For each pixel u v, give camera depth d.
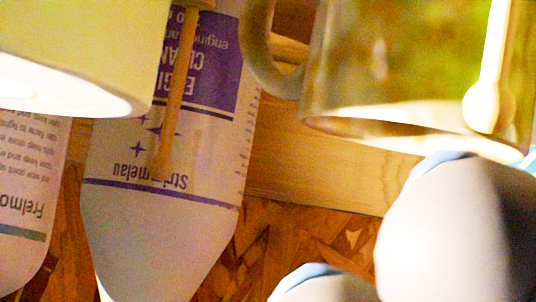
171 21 0.696
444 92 0.429
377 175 0.922
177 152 0.690
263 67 0.495
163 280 0.699
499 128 0.318
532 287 0.124
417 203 0.129
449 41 0.431
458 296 0.125
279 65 0.925
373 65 0.434
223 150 0.701
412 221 0.128
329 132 0.492
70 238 0.924
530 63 0.448
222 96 0.700
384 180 0.922
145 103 0.424
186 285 0.708
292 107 0.923
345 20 0.445
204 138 0.695
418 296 0.127
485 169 0.130
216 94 0.698
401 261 0.128
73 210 0.926
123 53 0.400
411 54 0.431
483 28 0.434
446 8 0.432
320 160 0.921
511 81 0.439
